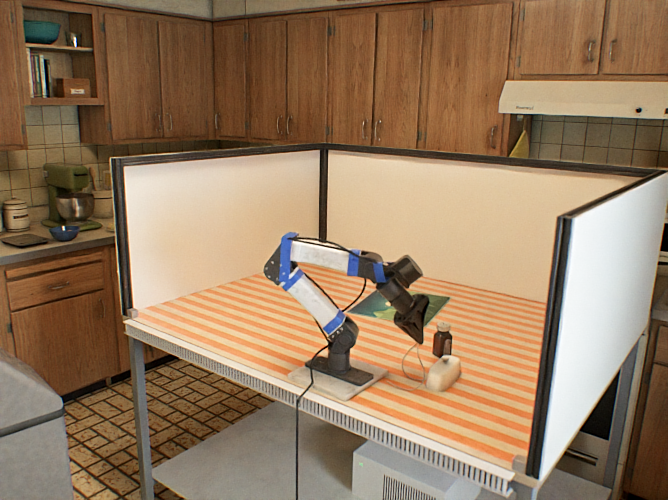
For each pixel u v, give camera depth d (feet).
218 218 7.758
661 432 7.488
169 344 6.170
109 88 10.923
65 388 10.206
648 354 7.464
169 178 7.024
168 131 12.109
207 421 10.094
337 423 4.895
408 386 5.259
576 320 3.935
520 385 5.314
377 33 10.130
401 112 10.075
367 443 7.169
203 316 6.835
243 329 6.478
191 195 7.334
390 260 8.885
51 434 6.398
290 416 8.882
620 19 7.738
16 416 6.092
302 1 10.887
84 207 10.582
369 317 6.919
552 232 7.305
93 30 10.521
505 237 7.697
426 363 5.730
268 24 11.540
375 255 5.088
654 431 7.540
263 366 5.593
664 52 7.496
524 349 6.100
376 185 8.781
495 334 6.484
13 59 9.484
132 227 6.732
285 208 8.783
